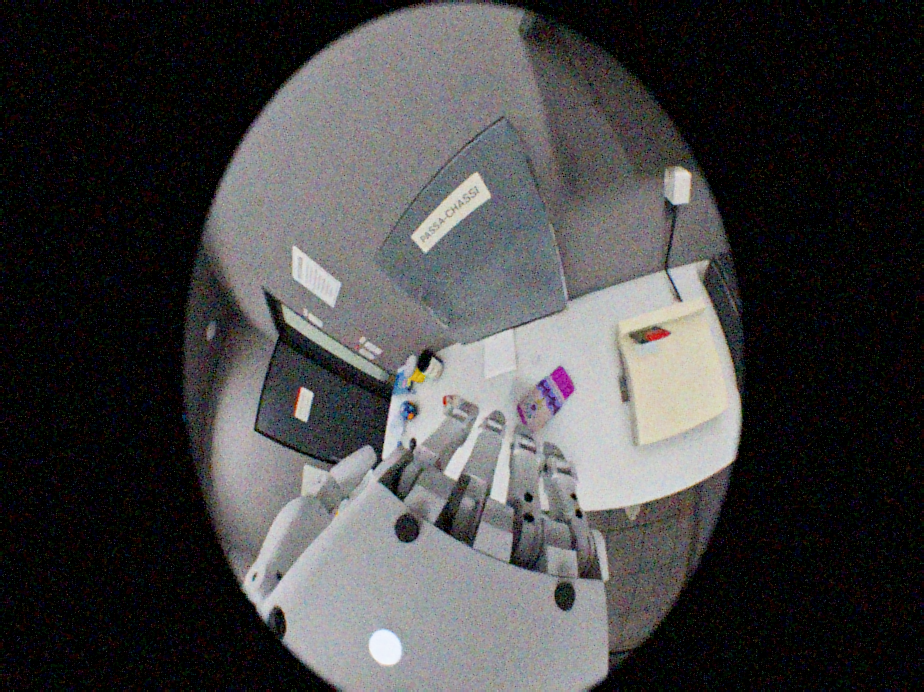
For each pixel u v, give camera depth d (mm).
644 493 187
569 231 328
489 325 577
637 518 489
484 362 658
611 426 307
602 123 103
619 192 192
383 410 1989
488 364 641
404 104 149
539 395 458
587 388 384
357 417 1684
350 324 795
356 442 1617
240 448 601
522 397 514
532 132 180
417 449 60
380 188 294
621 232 262
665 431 172
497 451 69
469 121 185
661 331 182
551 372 474
